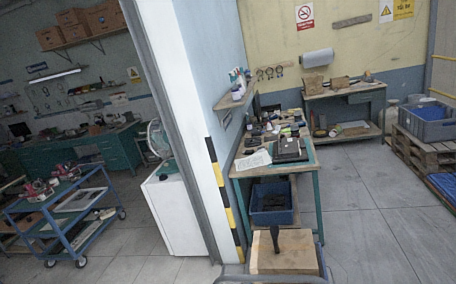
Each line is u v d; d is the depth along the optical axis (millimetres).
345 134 3390
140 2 1281
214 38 1987
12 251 2714
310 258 1454
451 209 2020
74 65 4228
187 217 1978
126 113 4240
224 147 1856
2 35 4219
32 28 4069
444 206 2104
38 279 2359
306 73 3624
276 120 2780
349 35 3322
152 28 1327
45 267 2422
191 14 1520
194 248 2123
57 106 4638
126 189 3740
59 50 4105
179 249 2162
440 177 2265
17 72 4488
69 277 2299
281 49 3542
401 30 3197
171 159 2181
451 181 2180
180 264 2148
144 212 3039
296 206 2262
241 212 2003
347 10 3205
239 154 2138
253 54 3638
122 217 2973
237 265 2006
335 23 3274
